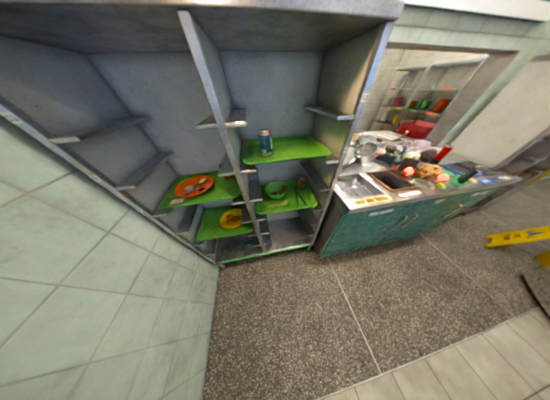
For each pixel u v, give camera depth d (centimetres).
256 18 27.4
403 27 57.6
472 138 101.9
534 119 76.6
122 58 45.4
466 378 76.4
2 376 23.9
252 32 34.3
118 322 43.5
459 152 110.4
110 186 44.7
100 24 26.3
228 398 73.9
